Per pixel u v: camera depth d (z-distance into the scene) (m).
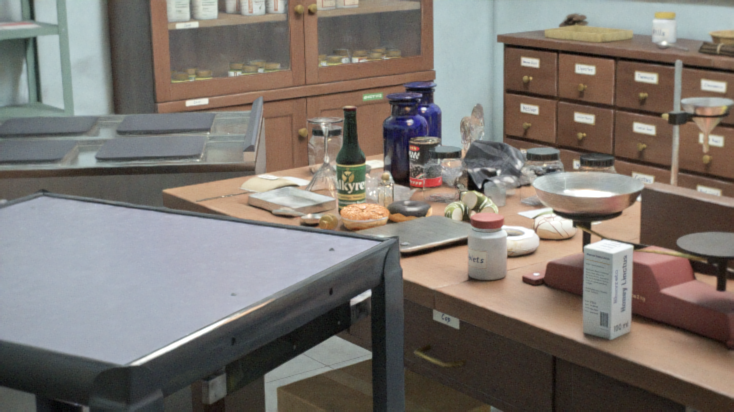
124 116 3.887
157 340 1.363
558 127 5.170
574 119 5.088
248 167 3.155
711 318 1.890
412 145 2.887
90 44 4.812
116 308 1.473
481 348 2.133
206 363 1.382
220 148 3.441
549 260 2.327
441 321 2.210
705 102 2.590
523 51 5.267
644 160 4.824
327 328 1.693
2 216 1.920
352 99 5.136
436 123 3.134
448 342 2.204
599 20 5.441
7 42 4.621
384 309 1.778
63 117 3.816
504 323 2.035
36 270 1.632
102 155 3.228
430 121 3.122
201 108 4.719
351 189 2.649
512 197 2.812
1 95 4.643
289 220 2.650
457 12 5.849
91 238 1.784
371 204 2.612
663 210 2.308
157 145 3.346
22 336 1.383
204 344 1.375
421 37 5.295
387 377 1.739
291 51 4.923
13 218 1.906
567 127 5.129
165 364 1.320
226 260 1.662
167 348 1.325
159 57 4.593
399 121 2.946
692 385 1.735
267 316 1.476
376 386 1.813
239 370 1.525
